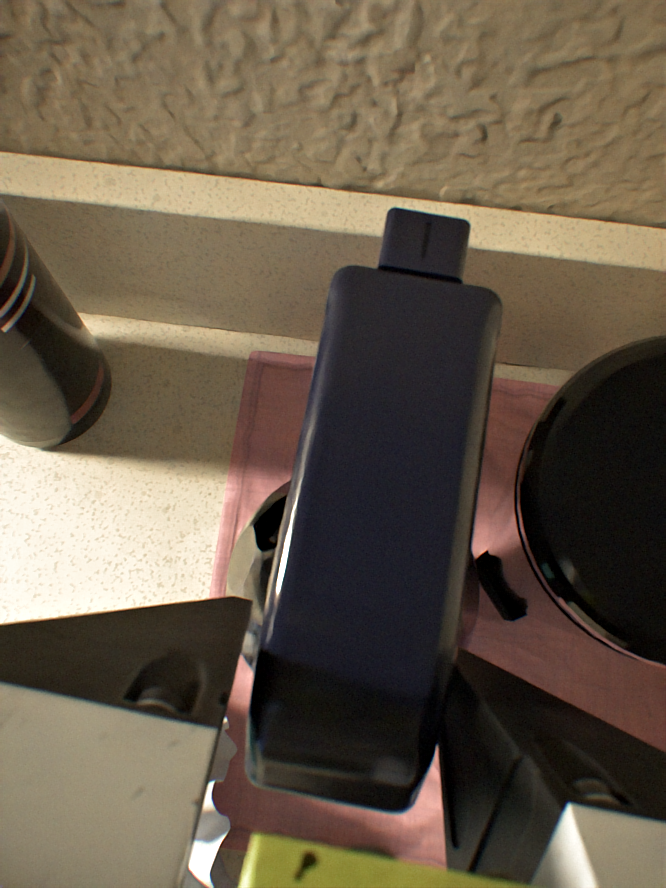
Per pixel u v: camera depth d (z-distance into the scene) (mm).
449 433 114
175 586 336
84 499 348
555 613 155
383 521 110
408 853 302
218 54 234
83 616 102
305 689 107
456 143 260
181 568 338
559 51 218
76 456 354
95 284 347
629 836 71
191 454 356
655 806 81
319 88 243
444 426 115
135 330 377
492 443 362
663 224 289
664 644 124
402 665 106
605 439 132
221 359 373
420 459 113
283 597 107
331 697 107
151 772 64
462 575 109
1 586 333
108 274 336
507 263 289
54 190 284
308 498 111
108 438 358
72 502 347
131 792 62
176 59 238
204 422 362
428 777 312
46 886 52
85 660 85
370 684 106
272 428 361
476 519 349
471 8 207
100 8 222
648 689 326
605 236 285
